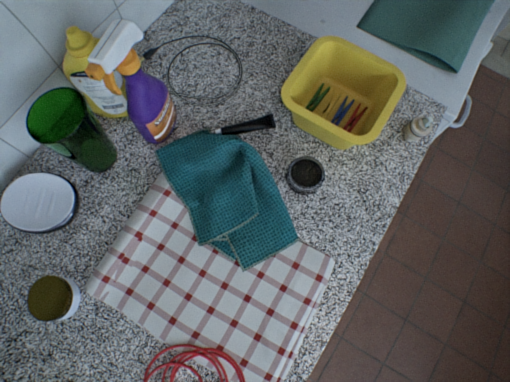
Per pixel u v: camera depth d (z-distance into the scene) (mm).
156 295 490
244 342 472
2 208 498
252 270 505
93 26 537
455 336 1301
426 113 605
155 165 563
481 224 1453
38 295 454
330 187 556
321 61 579
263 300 491
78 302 485
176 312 483
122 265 495
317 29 712
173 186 531
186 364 467
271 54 640
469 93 1675
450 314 1329
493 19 738
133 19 611
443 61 685
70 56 446
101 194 545
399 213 1463
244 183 516
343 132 494
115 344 473
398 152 578
